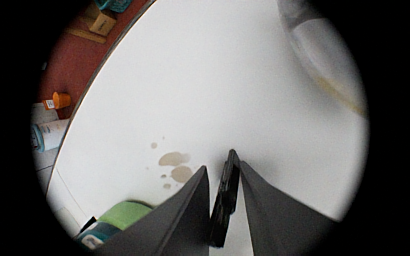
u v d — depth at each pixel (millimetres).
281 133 66
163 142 89
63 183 177
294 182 69
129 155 103
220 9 61
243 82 67
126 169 108
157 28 74
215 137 78
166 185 97
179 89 78
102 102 100
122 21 1081
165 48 75
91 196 146
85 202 159
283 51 58
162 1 69
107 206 137
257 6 56
